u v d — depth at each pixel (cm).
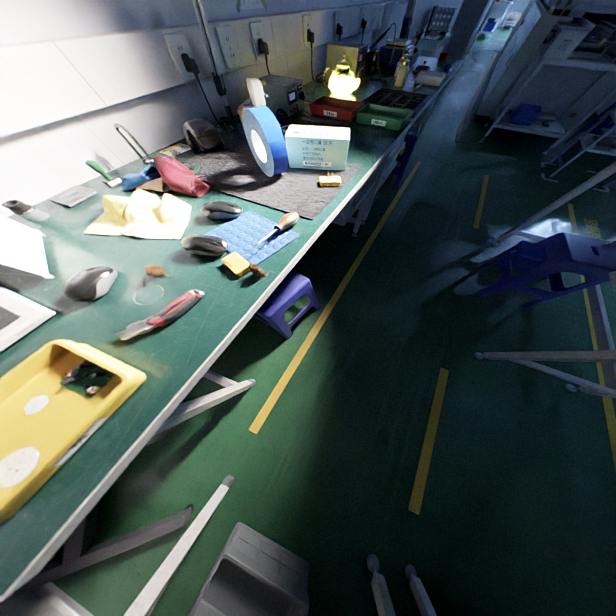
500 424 85.5
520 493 74.1
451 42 399.7
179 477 73.4
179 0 48.5
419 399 89.5
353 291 119.0
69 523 19.4
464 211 163.9
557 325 111.3
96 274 31.3
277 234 40.6
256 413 84.7
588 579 63.8
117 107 48.4
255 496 71.4
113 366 23.7
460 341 104.6
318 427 82.8
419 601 55.3
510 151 225.5
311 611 58.9
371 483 74.2
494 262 119.7
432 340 104.4
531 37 196.6
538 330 109.4
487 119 276.1
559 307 117.7
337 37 97.1
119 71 43.9
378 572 63.2
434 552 65.8
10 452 21.2
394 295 118.4
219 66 60.2
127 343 28.5
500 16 655.5
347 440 80.8
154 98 53.4
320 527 67.9
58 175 45.7
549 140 245.1
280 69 82.6
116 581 60.7
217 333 29.7
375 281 123.4
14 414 22.9
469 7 358.4
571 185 190.8
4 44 33.4
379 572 63.2
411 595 61.0
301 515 69.3
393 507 71.0
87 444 22.4
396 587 61.7
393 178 187.3
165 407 24.5
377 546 66.1
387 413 86.3
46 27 36.0
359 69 92.0
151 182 45.9
